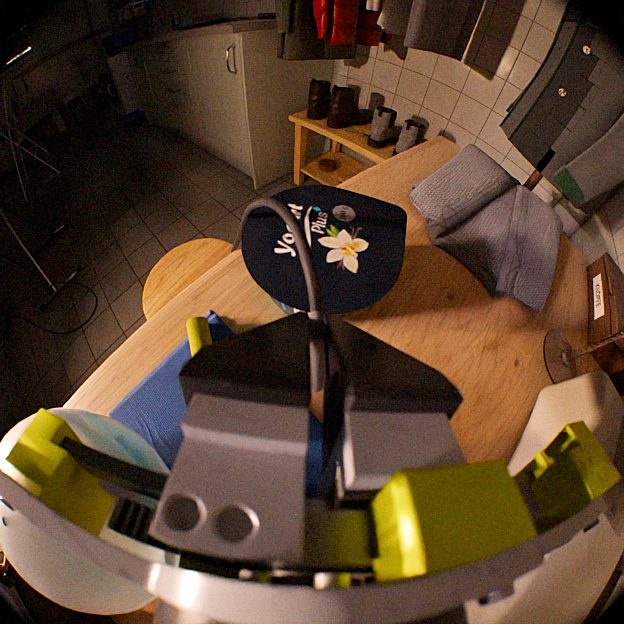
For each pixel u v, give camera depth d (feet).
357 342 0.238
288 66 2.560
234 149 3.810
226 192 4.287
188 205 4.122
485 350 0.647
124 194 4.278
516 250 0.724
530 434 0.483
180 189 4.314
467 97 2.137
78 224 3.924
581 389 0.395
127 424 0.499
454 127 2.627
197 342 0.541
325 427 0.235
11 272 3.360
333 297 0.456
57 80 4.671
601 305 0.673
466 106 2.252
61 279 3.368
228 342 0.197
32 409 2.403
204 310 0.642
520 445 0.492
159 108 4.520
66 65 4.397
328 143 4.548
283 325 0.263
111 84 4.703
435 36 1.206
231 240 3.817
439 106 2.529
